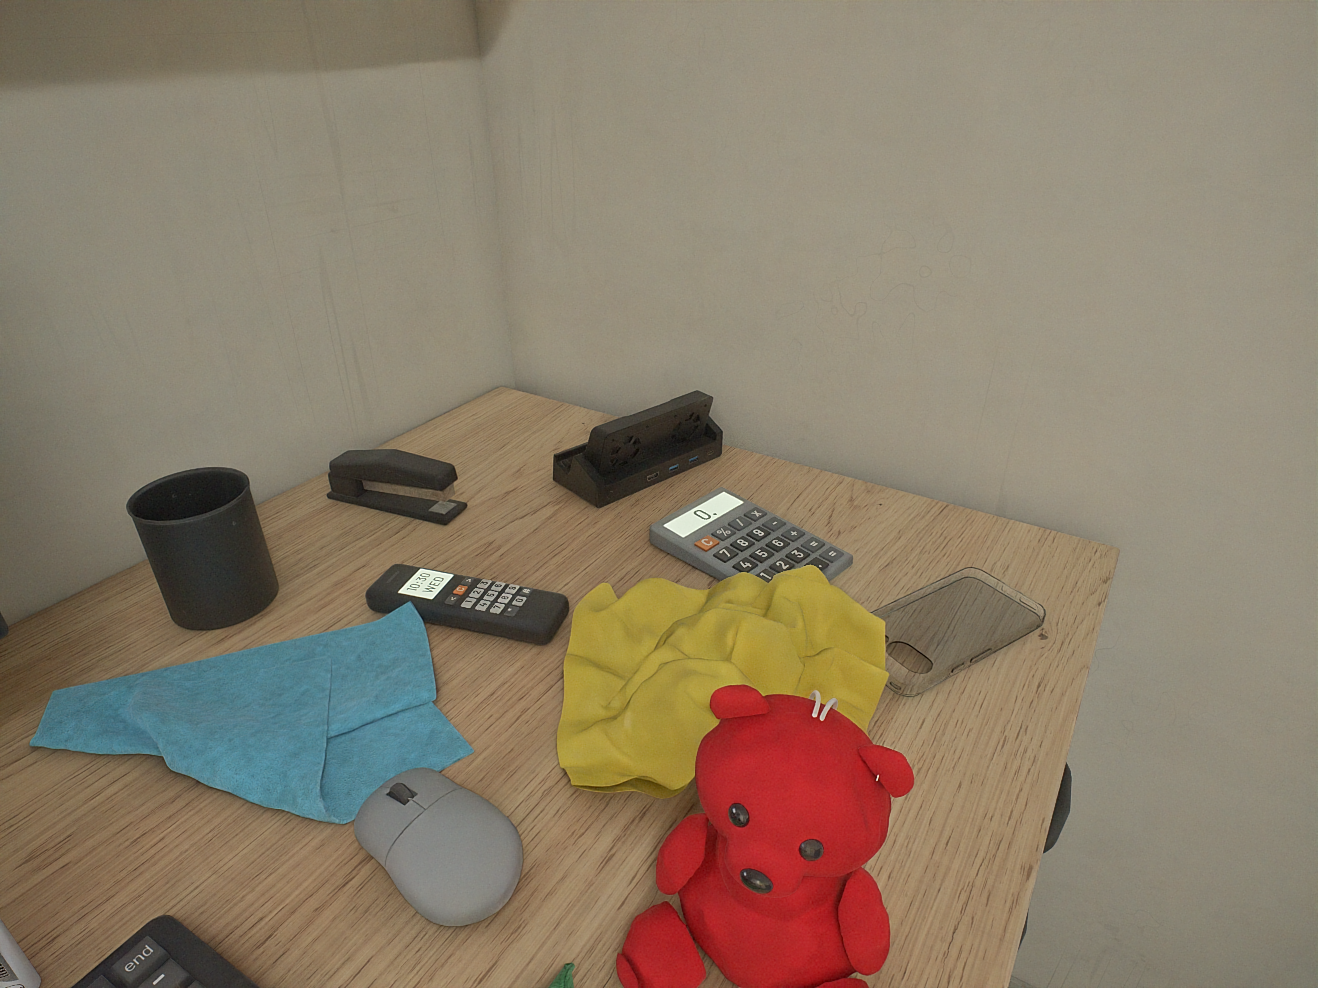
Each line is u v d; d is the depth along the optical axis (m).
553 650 0.606
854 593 0.663
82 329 0.630
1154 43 0.582
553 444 0.902
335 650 0.604
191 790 0.497
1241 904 0.840
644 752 0.492
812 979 0.365
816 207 0.763
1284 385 0.629
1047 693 0.563
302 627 0.631
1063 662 0.590
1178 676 0.772
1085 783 0.877
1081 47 0.606
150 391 0.685
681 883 0.383
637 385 0.970
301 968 0.403
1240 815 0.799
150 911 0.429
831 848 0.318
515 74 0.875
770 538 0.708
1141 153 0.614
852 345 0.803
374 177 0.815
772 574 0.662
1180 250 0.627
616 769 0.495
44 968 0.404
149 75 0.623
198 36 0.645
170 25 0.626
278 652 0.603
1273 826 0.786
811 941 0.359
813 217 0.769
